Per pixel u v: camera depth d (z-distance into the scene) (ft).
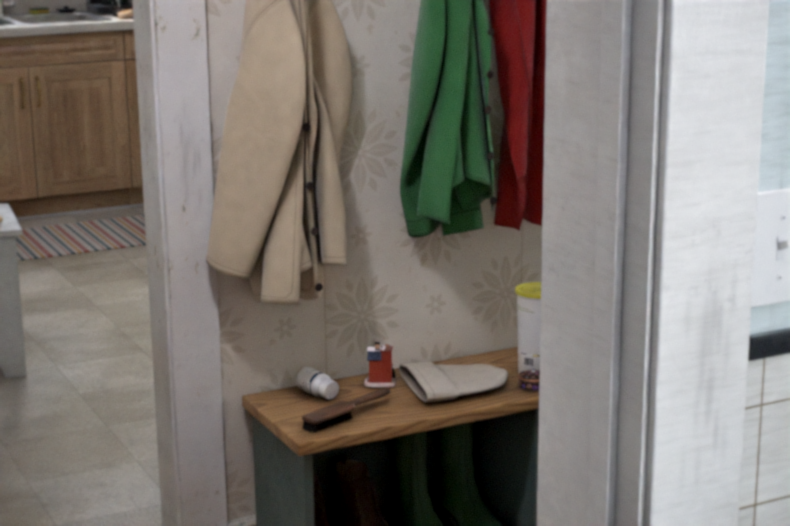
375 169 10.894
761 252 4.578
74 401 14.833
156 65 9.923
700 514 4.690
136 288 18.811
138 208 23.244
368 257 11.044
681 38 4.213
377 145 10.854
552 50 4.730
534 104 11.180
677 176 4.324
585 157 4.637
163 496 11.080
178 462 10.669
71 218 22.620
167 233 10.204
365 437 10.056
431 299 11.387
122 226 22.004
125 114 22.725
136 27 10.161
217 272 10.509
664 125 4.278
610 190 4.472
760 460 4.783
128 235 21.460
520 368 11.109
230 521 11.018
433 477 11.674
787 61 4.467
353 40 10.564
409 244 11.180
